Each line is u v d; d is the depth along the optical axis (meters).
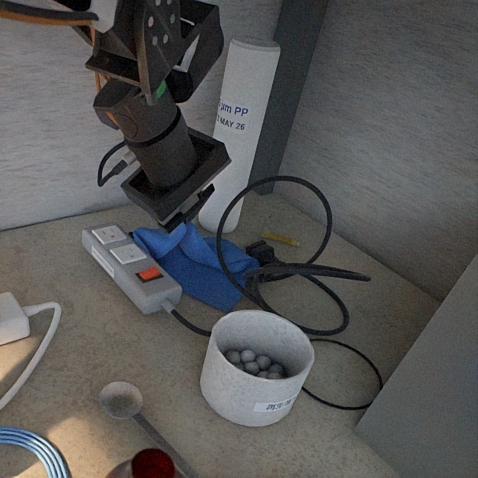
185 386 0.477
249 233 0.718
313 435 0.451
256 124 0.597
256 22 0.665
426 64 0.593
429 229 0.658
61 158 0.632
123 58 0.372
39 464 0.394
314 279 0.626
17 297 0.546
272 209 0.785
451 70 0.572
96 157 0.661
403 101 0.631
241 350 0.505
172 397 0.464
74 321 0.528
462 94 0.571
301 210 0.837
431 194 0.640
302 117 0.771
